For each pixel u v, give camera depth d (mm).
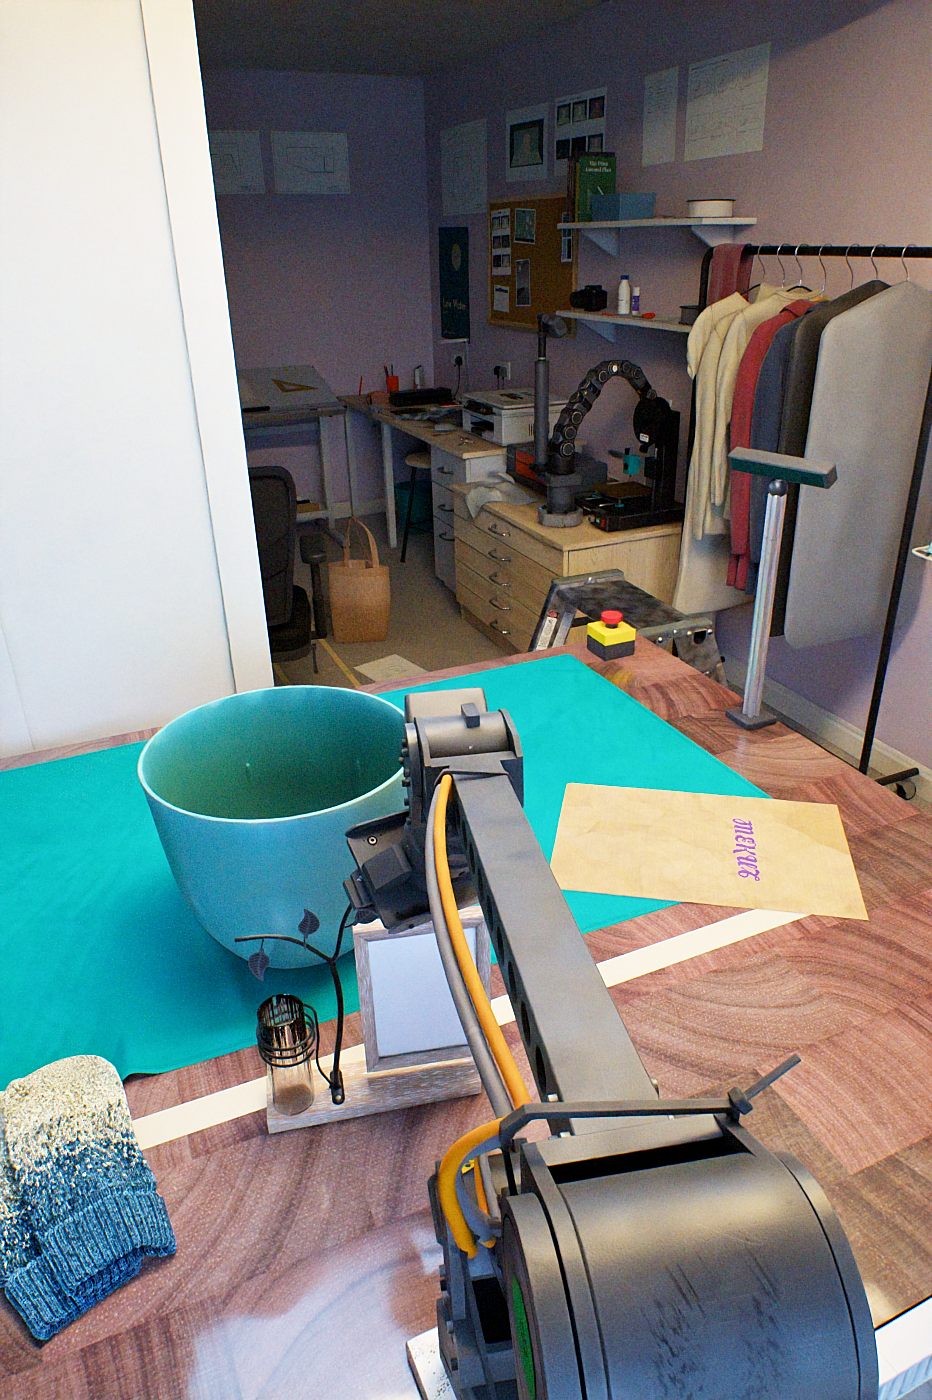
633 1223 241
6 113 1257
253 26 3806
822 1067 912
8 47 1229
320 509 5305
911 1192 789
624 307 3669
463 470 4108
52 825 1317
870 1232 758
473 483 4039
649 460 3316
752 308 2543
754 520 2594
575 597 2365
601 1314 224
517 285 4574
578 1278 229
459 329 5305
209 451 1537
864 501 2457
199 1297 721
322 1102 867
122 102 1307
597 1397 217
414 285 5527
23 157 1284
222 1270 740
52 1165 794
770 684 3441
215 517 1584
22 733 1590
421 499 5421
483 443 4216
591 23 3636
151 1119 871
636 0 3366
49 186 1310
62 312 1378
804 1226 240
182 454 1529
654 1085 320
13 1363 677
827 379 2269
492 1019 317
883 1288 717
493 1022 315
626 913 1126
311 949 805
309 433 5614
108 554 1542
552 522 3401
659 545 3393
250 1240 763
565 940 395
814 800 1343
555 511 3410
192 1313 709
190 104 1335
